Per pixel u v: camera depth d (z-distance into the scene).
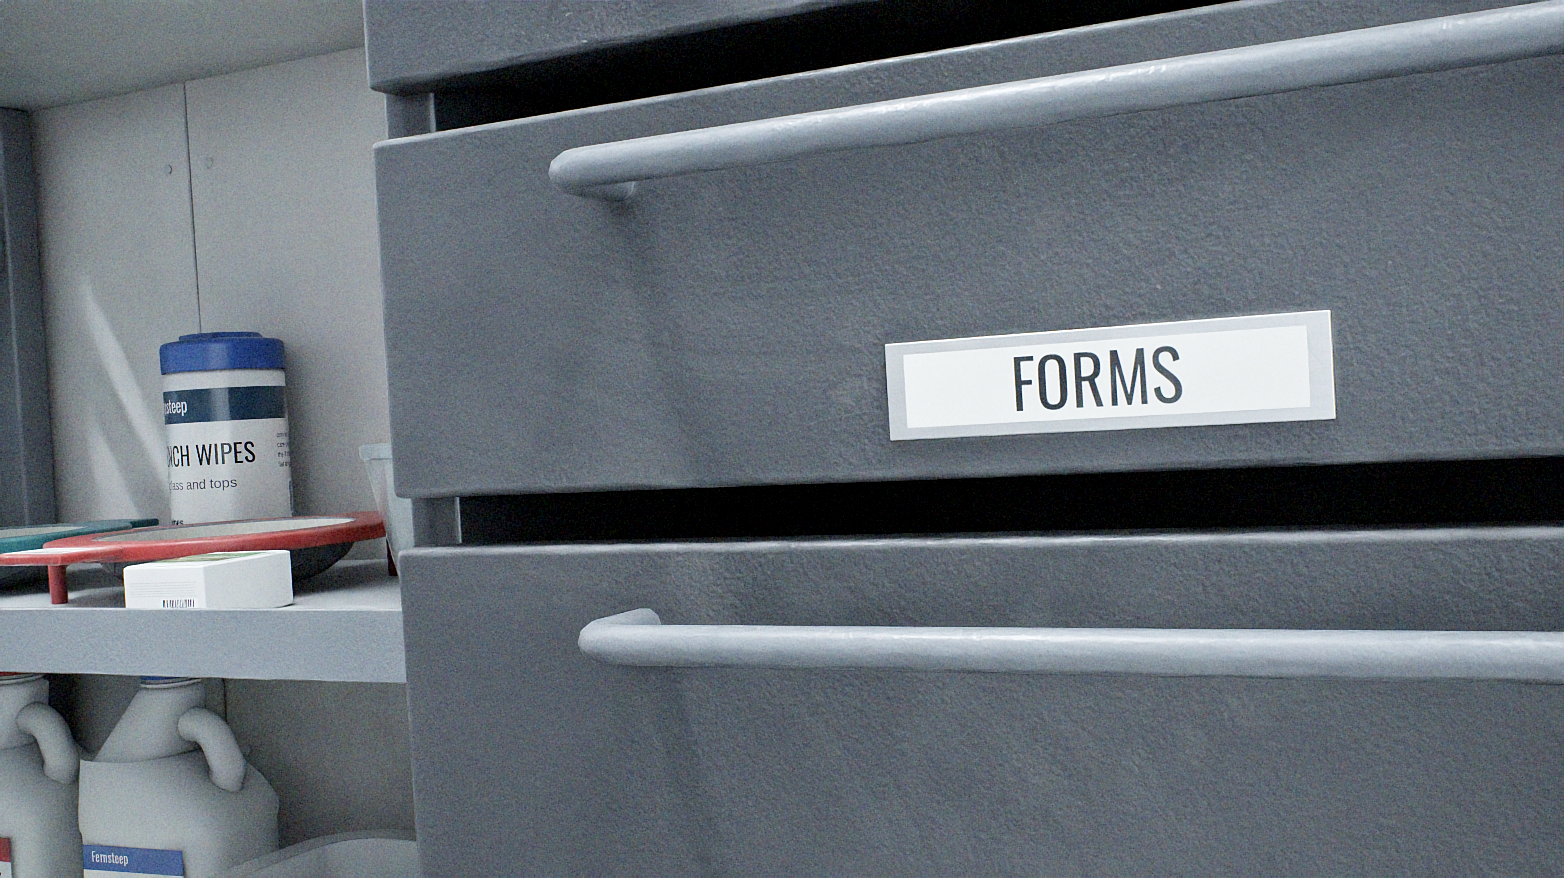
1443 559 0.410
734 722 0.504
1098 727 0.452
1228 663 0.394
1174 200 0.436
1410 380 0.411
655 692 0.516
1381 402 0.415
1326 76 0.380
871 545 0.481
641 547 0.517
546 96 0.628
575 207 0.522
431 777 0.558
